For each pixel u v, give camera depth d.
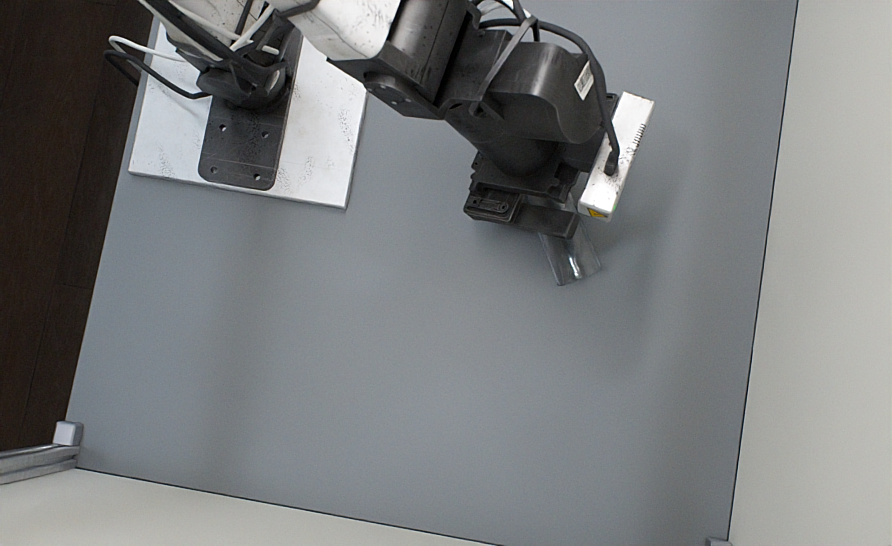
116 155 1.659
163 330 0.790
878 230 0.560
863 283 0.569
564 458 0.765
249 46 0.621
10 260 1.640
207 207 0.803
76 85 1.678
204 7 0.592
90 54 1.685
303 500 0.768
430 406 0.774
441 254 0.790
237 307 0.790
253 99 0.760
